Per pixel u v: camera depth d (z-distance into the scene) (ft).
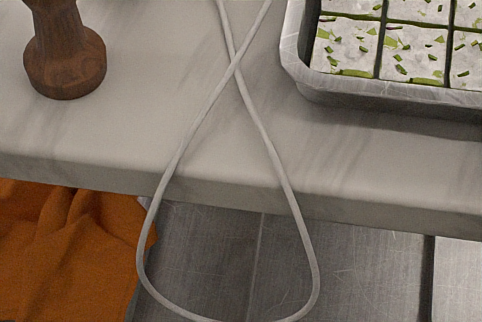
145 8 2.045
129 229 4.157
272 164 1.844
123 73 1.958
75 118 1.904
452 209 1.799
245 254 4.177
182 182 1.863
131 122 1.897
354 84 1.811
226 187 1.853
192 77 1.951
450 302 4.050
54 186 4.203
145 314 4.041
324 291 4.083
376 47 1.894
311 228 4.237
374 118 1.895
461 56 1.877
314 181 1.824
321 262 4.153
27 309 3.994
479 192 1.807
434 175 1.827
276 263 4.153
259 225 4.113
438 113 1.856
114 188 1.914
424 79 1.850
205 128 1.888
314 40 1.970
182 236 4.225
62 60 1.881
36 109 1.916
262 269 4.139
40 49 1.881
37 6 1.759
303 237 1.851
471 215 1.800
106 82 1.948
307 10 1.937
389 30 1.913
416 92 1.800
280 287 4.095
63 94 1.911
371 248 4.184
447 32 1.910
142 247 1.923
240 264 4.153
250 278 3.988
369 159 1.847
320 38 1.906
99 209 4.252
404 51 1.884
